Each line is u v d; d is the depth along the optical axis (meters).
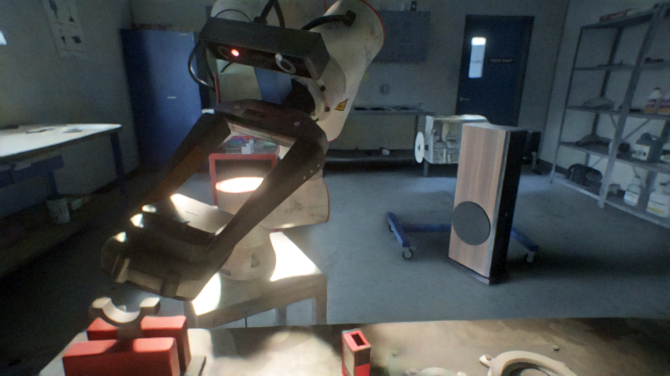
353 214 3.826
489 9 5.298
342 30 0.416
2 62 3.078
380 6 5.195
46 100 3.454
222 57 0.363
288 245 1.057
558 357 0.655
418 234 3.372
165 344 0.546
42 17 3.491
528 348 0.674
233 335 0.716
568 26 5.338
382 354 0.672
